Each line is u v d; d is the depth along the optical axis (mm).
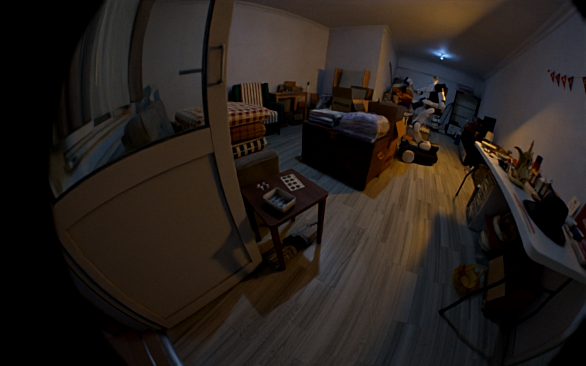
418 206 1559
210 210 496
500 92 2229
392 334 549
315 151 1918
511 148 1548
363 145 1517
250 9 1814
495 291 521
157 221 305
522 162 571
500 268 632
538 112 861
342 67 3762
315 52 3565
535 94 893
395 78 5306
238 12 1691
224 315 506
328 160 1843
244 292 669
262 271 820
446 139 4658
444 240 1161
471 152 2598
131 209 215
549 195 296
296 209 738
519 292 351
